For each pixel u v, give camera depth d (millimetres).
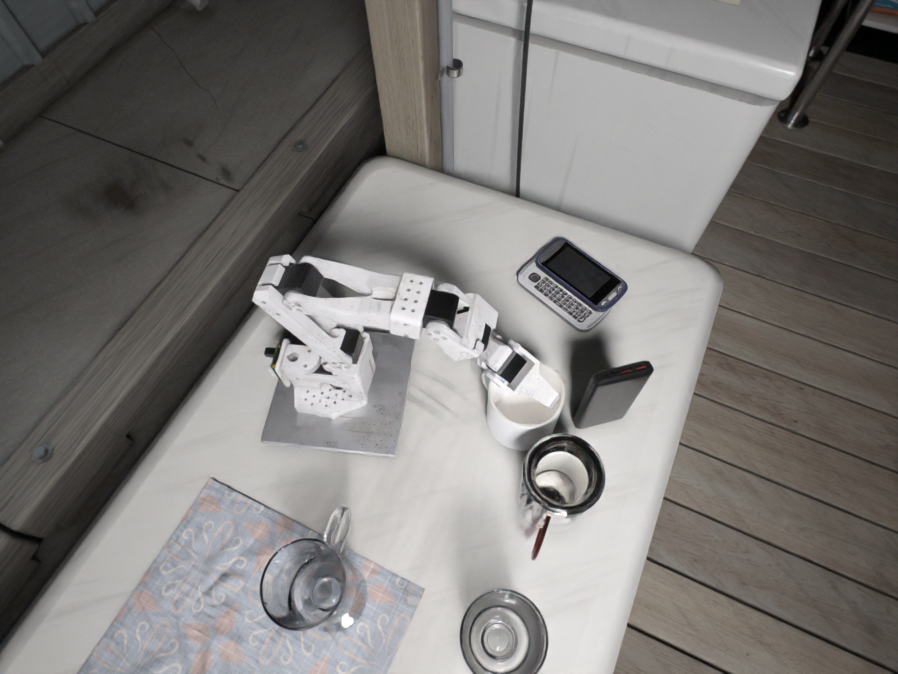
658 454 710
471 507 677
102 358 1313
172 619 622
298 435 712
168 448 722
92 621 626
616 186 997
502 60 891
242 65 2054
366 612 624
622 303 813
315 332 569
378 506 680
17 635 624
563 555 649
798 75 728
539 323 800
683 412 756
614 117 887
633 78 822
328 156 1682
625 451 707
